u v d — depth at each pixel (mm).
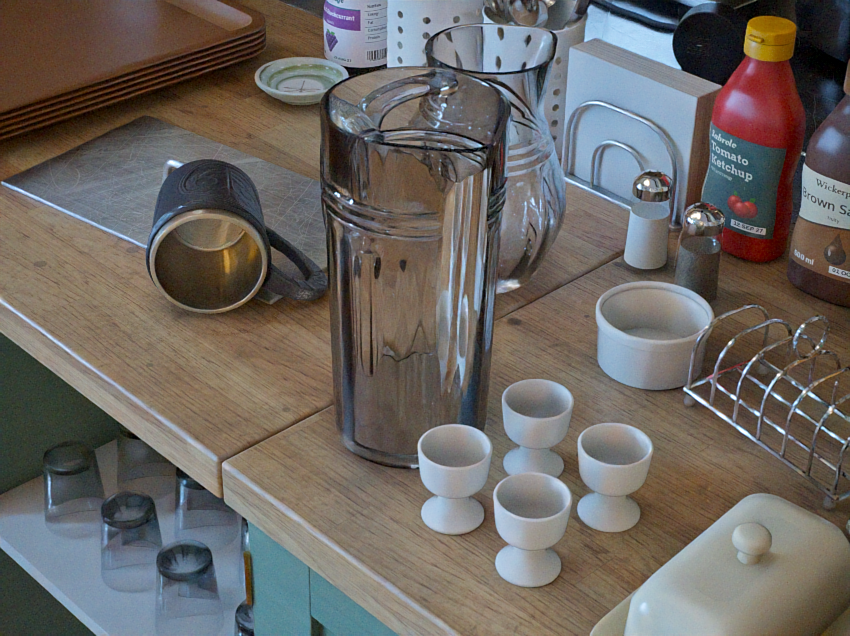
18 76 1590
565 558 1031
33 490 1711
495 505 988
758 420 1165
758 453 1131
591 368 1219
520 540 984
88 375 1217
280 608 1169
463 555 1032
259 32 1670
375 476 1100
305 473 1102
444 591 1002
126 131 1544
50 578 1593
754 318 1285
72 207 1414
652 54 1747
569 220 1420
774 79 1283
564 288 1319
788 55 1278
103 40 1673
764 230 1340
